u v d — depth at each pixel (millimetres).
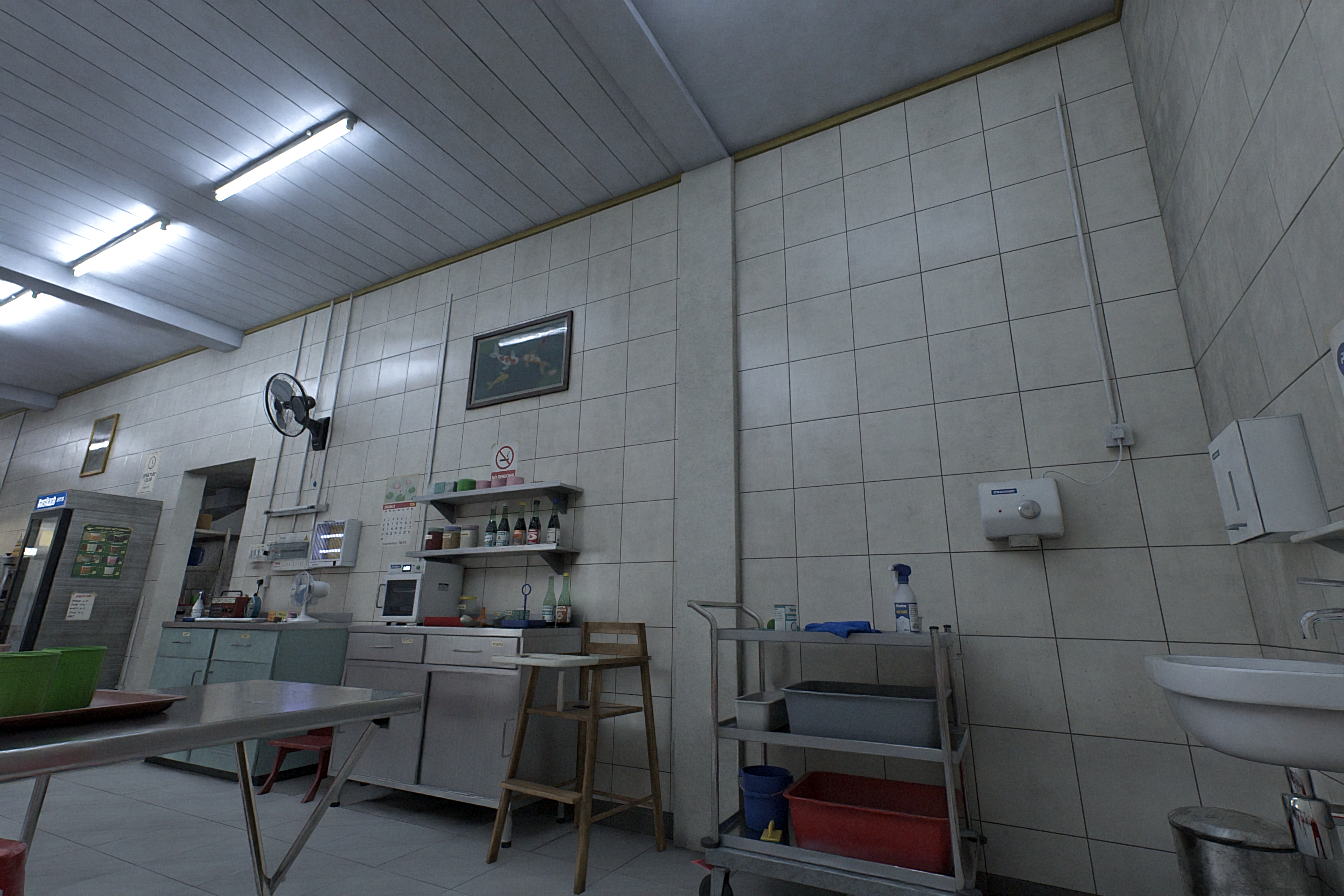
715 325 3085
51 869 2352
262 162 3435
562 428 3490
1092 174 2468
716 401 2976
